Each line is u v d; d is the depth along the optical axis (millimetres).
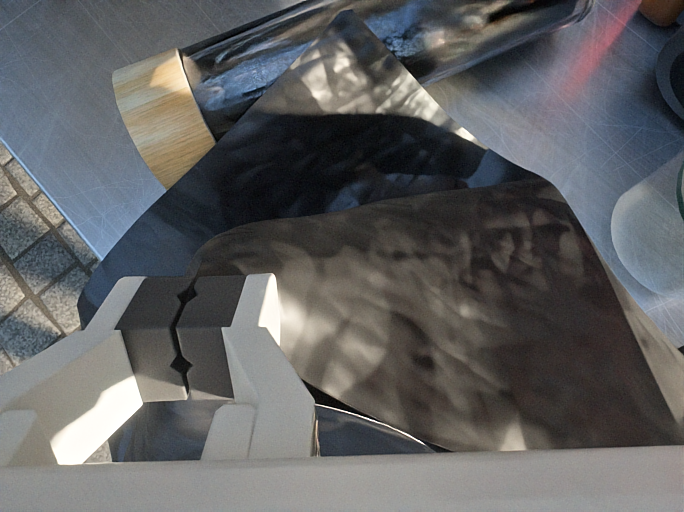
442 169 281
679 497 52
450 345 149
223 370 92
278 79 226
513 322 168
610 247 270
